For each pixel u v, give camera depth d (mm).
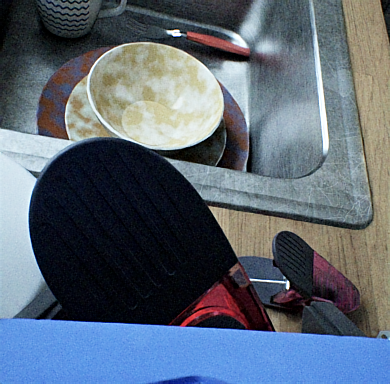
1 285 151
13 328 67
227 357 60
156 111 641
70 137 587
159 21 754
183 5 748
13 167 174
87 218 101
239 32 773
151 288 112
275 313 381
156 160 105
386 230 446
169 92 647
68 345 61
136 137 614
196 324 120
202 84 628
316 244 421
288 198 434
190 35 733
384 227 447
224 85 722
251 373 56
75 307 104
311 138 508
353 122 498
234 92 720
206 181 422
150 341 64
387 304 409
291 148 549
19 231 160
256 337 69
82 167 98
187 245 114
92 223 102
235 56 757
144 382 52
